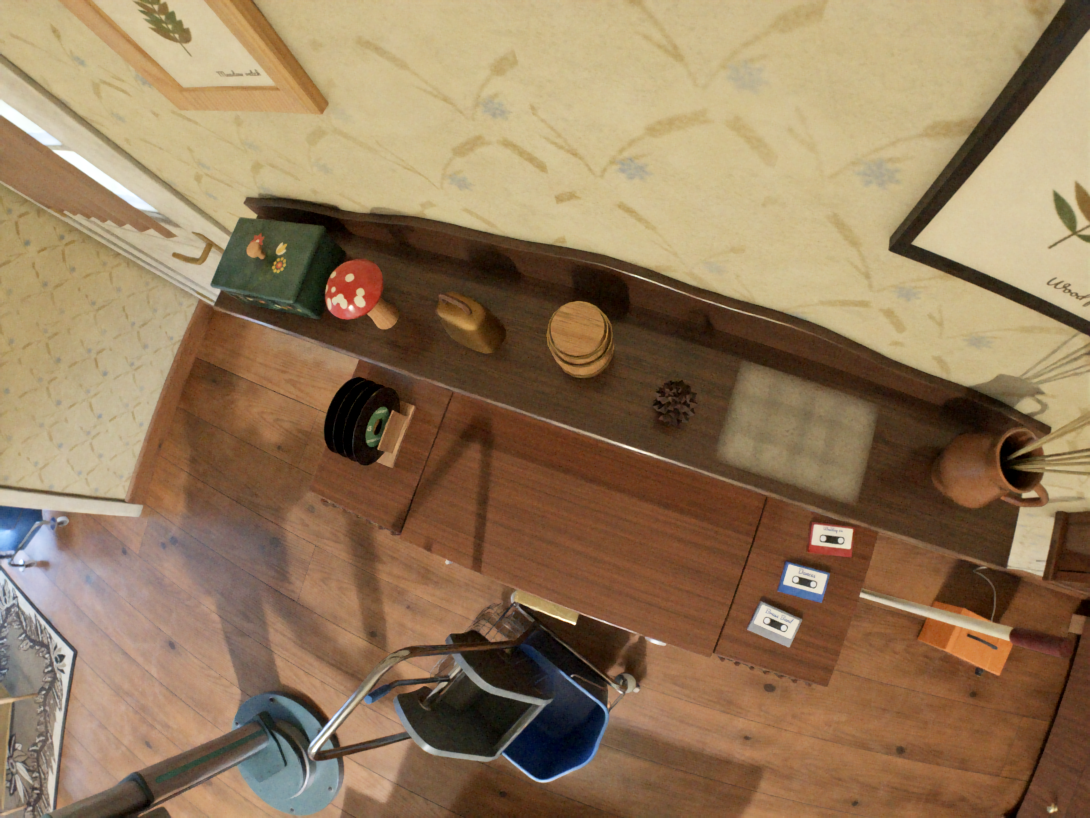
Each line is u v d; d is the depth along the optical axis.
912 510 0.499
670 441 0.563
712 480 1.079
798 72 0.232
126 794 1.038
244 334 2.253
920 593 1.560
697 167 0.346
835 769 1.475
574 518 1.111
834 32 0.198
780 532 1.031
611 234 0.488
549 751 1.466
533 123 0.363
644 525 1.084
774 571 1.016
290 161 0.547
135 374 1.985
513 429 1.175
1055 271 0.253
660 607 1.042
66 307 1.574
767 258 0.422
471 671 1.090
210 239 1.029
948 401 0.494
